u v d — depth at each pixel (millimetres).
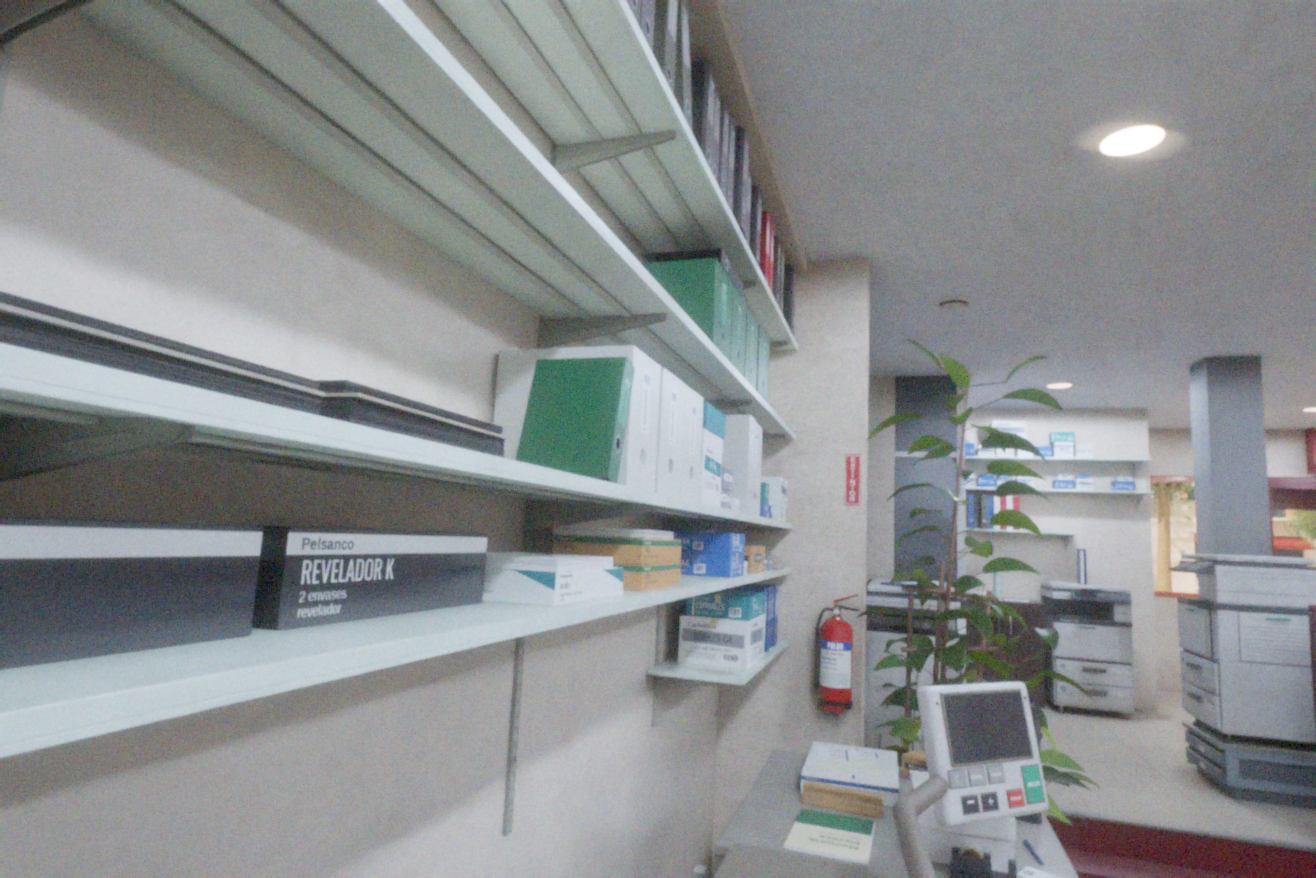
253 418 582
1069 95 2297
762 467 3676
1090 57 2118
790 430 3447
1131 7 1918
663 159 1889
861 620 3435
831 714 3420
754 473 2730
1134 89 2252
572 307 1665
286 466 1055
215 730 948
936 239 3411
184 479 904
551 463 1389
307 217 1088
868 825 2104
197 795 925
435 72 837
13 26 707
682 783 3016
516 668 1682
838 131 2561
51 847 765
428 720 1379
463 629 866
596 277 1482
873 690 4568
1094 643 6244
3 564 529
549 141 1833
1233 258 3459
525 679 1737
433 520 1389
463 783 1492
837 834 2027
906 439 6069
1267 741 4349
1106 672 6167
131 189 839
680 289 2152
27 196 739
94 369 467
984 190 2927
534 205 1167
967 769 1529
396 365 1283
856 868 1788
